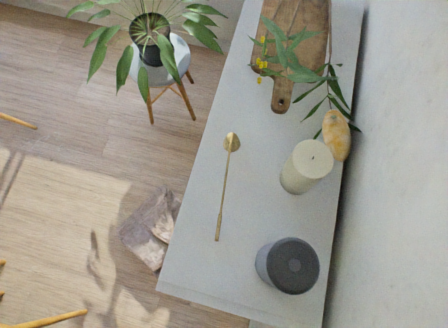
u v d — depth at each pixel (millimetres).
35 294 1474
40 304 1459
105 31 1158
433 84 367
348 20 707
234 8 1621
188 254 531
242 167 585
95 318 1435
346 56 672
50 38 2009
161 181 1664
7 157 1721
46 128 1782
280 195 566
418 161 358
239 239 539
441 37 377
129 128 1776
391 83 492
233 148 584
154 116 1802
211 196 566
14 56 1960
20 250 1545
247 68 663
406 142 397
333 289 523
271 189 570
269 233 542
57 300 1464
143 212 1480
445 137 319
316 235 540
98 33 1181
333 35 692
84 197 1637
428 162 338
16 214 1609
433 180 321
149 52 1271
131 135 1761
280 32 600
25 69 1926
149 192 1644
